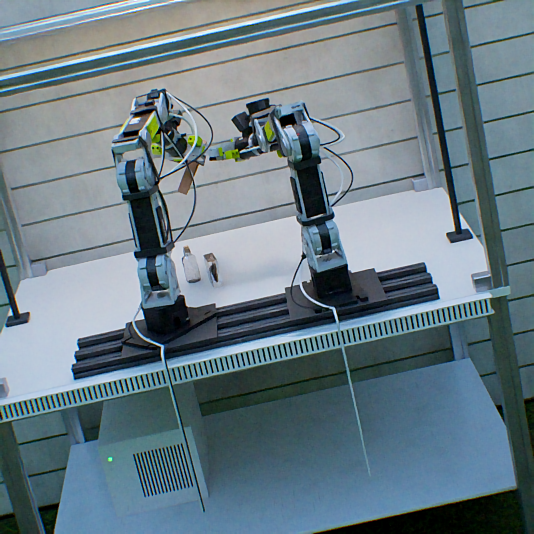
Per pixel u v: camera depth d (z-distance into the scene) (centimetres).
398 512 331.9
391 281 318.9
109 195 395.0
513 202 403.3
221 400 417.9
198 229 400.0
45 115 386.4
